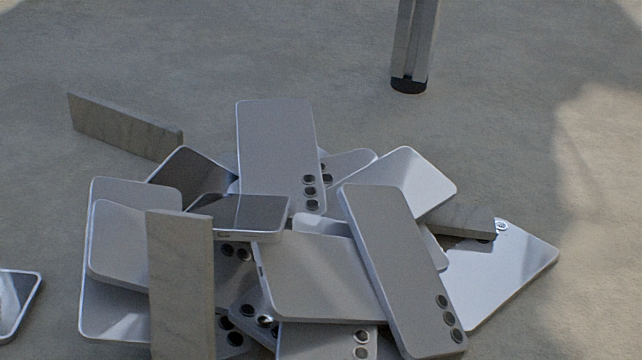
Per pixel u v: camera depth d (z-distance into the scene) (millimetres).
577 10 1248
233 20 1114
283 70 997
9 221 709
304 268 562
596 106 980
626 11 1261
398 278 607
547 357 620
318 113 913
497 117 937
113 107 794
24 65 956
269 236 506
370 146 862
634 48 1140
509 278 684
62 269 662
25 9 1092
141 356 590
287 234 572
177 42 1041
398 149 730
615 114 966
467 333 629
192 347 509
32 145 813
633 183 839
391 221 642
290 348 548
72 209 730
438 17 927
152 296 514
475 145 880
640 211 797
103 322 539
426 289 621
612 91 1018
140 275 555
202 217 484
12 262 665
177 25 1086
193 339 507
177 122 873
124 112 787
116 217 579
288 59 1024
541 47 1117
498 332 639
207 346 503
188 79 958
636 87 1033
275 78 977
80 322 532
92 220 562
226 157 771
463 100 967
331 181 709
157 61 992
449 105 953
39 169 779
